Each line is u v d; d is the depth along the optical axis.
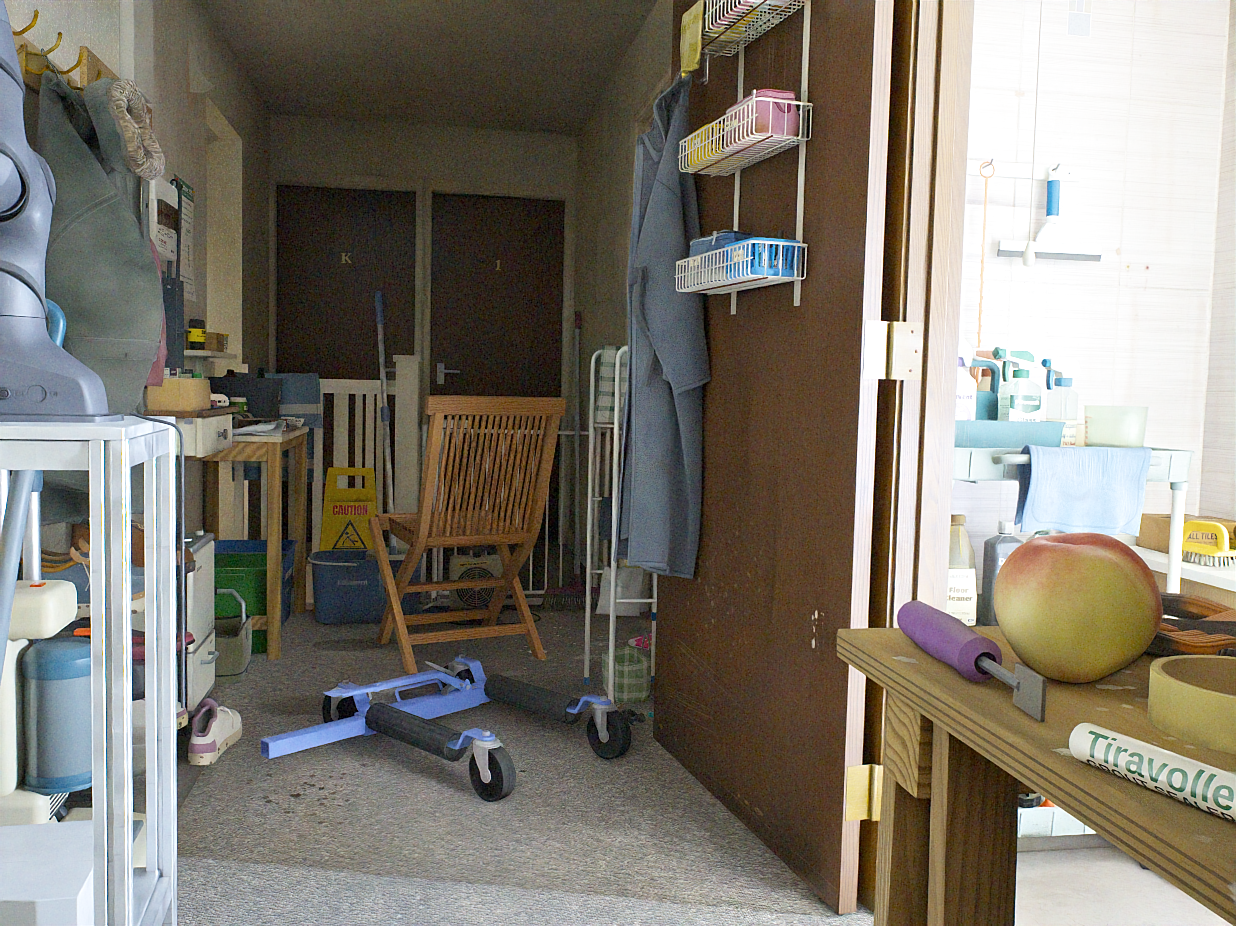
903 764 0.616
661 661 2.779
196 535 3.085
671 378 2.416
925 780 0.599
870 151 1.816
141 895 1.625
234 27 4.380
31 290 1.439
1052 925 1.904
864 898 1.952
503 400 3.364
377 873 2.038
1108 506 1.976
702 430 2.518
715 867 2.100
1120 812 0.392
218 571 3.561
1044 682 0.474
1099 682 0.555
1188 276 2.482
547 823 2.289
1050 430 2.167
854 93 1.862
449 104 5.519
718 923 1.881
